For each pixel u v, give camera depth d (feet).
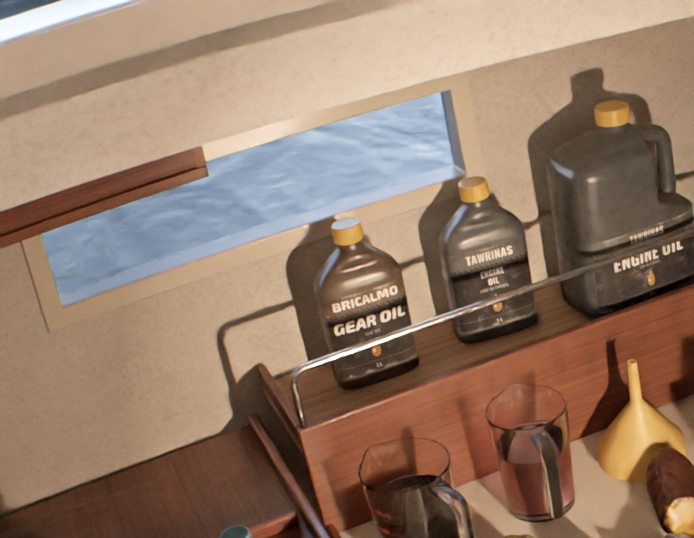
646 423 5.716
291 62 3.044
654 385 6.152
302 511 5.121
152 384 5.598
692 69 6.397
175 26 2.849
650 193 5.851
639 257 5.961
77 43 2.734
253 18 2.945
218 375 5.748
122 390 5.532
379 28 3.129
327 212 5.771
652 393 6.166
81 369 5.392
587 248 5.843
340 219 5.491
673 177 6.089
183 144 2.982
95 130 2.845
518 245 5.832
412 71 3.225
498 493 5.753
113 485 5.524
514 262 5.856
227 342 5.713
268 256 5.649
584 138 5.830
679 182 6.605
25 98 2.717
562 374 5.854
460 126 5.886
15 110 2.714
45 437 5.411
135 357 5.507
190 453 5.699
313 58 3.070
